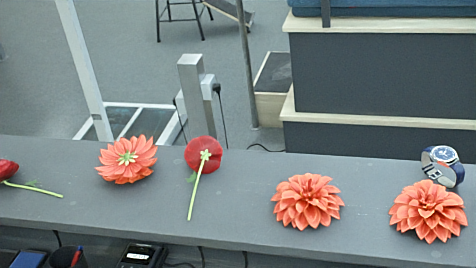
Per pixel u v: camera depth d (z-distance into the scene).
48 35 4.572
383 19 2.299
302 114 2.560
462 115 2.383
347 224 1.026
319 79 2.453
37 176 1.243
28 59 4.279
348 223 1.028
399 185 1.089
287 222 1.033
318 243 0.999
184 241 1.058
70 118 3.569
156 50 4.151
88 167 1.247
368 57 2.341
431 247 0.963
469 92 2.318
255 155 1.211
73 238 1.437
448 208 0.979
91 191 1.182
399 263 0.957
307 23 2.350
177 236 1.055
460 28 2.171
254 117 3.209
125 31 4.463
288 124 2.589
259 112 3.212
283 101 3.132
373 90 2.420
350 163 1.155
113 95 3.726
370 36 2.288
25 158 1.300
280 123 3.219
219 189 1.140
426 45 2.252
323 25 2.294
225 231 1.048
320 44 2.361
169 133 3.182
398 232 0.997
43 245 1.430
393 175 1.113
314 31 2.324
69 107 3.673
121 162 1.190
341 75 2.417
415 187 1.023
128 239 1.412
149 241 1.398
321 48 2.370
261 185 1.135
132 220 1.099
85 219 1.117
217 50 4.042
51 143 1.335
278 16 4.354
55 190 1.198
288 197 1.033
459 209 1.007
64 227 1.122
